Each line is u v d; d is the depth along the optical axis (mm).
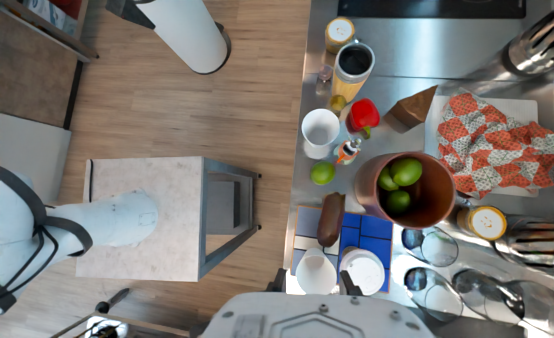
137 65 1738
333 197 541
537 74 566
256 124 1559
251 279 1439
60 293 1593
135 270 668
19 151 1395
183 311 1469
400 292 555
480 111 565
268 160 1518
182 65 1688
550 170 545
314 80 648
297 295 115
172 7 1084
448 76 602
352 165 606
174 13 1114
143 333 1239
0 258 342
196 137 1604
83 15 1641
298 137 634
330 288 471
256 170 1520
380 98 618
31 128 1443
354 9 653
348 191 599
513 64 573
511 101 573
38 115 1479
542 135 516
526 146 516
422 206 527
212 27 1387
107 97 1738
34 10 1449
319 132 624
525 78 577
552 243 410
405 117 571
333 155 615
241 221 1270
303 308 102
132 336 1245
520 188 547
